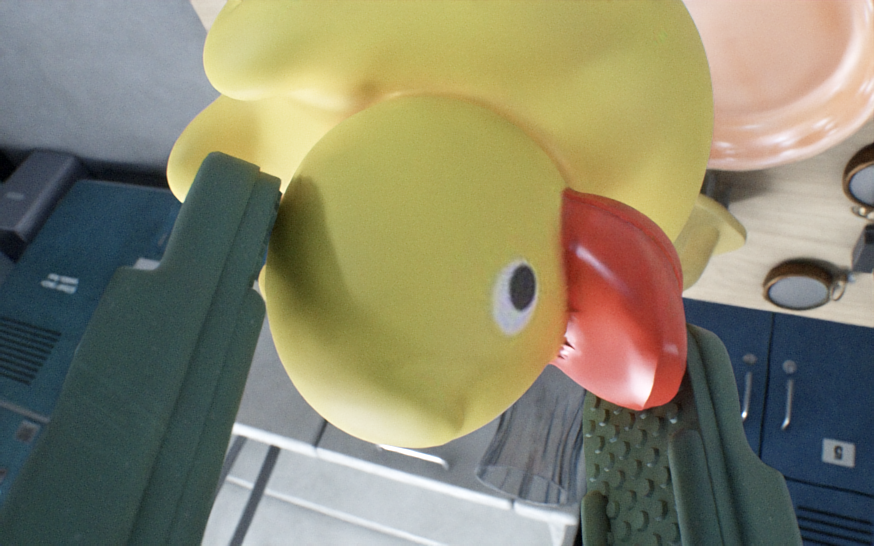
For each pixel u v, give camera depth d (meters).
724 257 0.502
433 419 0.087
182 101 2.132
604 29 0.102
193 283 0.075
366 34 0.102
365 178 0.090
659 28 0.107
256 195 0.088
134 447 0.061
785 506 0.089
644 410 0.105
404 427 0.088
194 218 0.081
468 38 0.101
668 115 0.110
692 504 0.086
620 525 0.101
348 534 2.238
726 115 0.389
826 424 1.399
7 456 1.922
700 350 0.103
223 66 0.106
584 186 0.115
